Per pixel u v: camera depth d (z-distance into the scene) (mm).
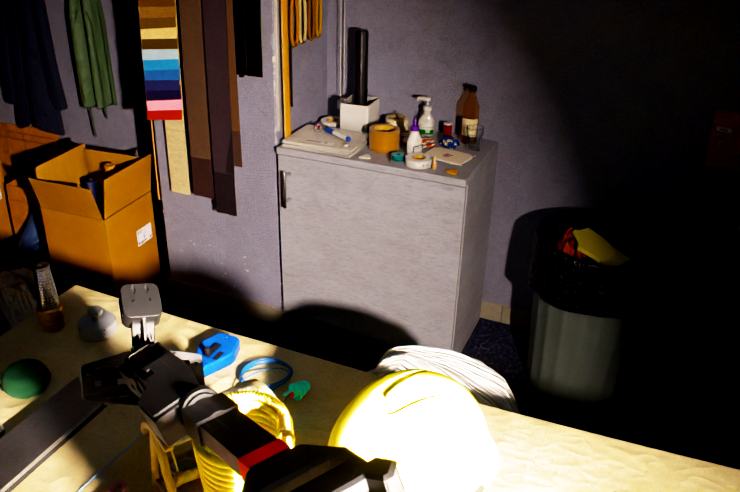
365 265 2533
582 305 2195
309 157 2430
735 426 2326
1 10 3171
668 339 2640
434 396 931
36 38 3169
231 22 2328
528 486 1014
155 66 2462
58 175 2843
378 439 894
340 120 2581
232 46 2366
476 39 2471
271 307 2823
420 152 2399
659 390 2510
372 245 2486
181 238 2885
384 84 2685
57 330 1329
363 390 964
